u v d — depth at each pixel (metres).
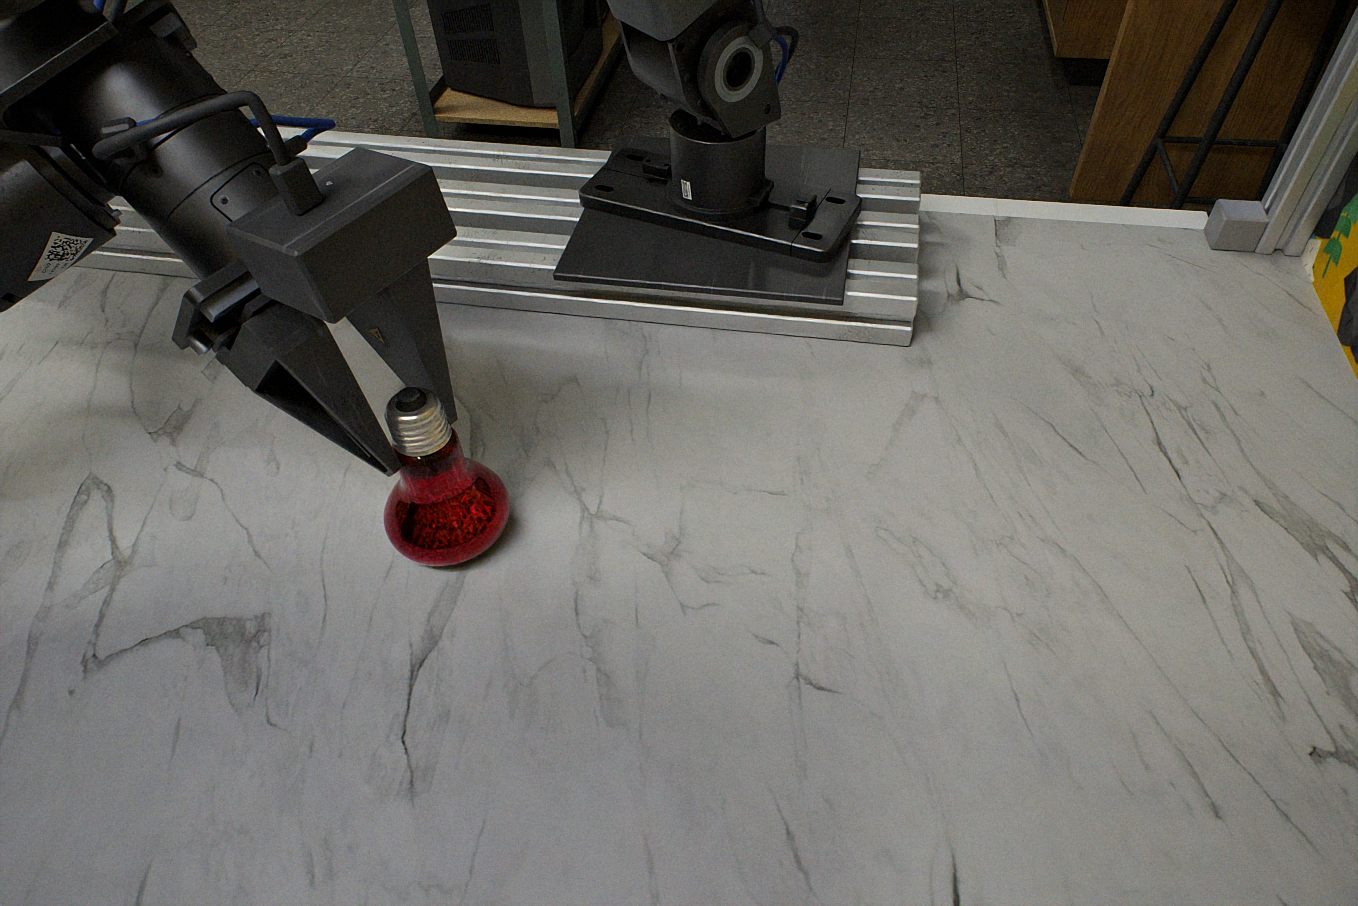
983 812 0.396
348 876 0.385
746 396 0.582
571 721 0.430
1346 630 0.453
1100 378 0.584
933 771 0.409
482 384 0.596
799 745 0.419
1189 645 0.450
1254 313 0.624
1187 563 0.483
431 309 0.432
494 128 2.523
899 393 0.580
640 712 0.432
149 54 0.375
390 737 0.427
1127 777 0.405
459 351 0.620
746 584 0.481
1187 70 1.949
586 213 0.650
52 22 0.366
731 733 0.424
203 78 0.391
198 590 0.488
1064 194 2.209
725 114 0.552
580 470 0.541
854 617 0.465
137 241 0.669
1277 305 0.630
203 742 0.428
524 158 0.725
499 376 0.601
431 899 0.377
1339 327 0.604
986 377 0.588
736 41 0.527
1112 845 0.385
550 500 0.525
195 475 0.547
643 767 0.413
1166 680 0.437
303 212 0.338
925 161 2.337
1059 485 0.523
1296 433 0.546
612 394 0.586
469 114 2.367
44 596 0.489
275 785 0.413
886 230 0.645
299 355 0.383
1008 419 0.561
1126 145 2.081
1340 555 0.485
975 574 0.482
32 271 0.381
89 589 0.491
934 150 2.374
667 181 0.660
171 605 0.482
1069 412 0.564
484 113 2.368
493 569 0.492
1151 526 0.501
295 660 0.457
